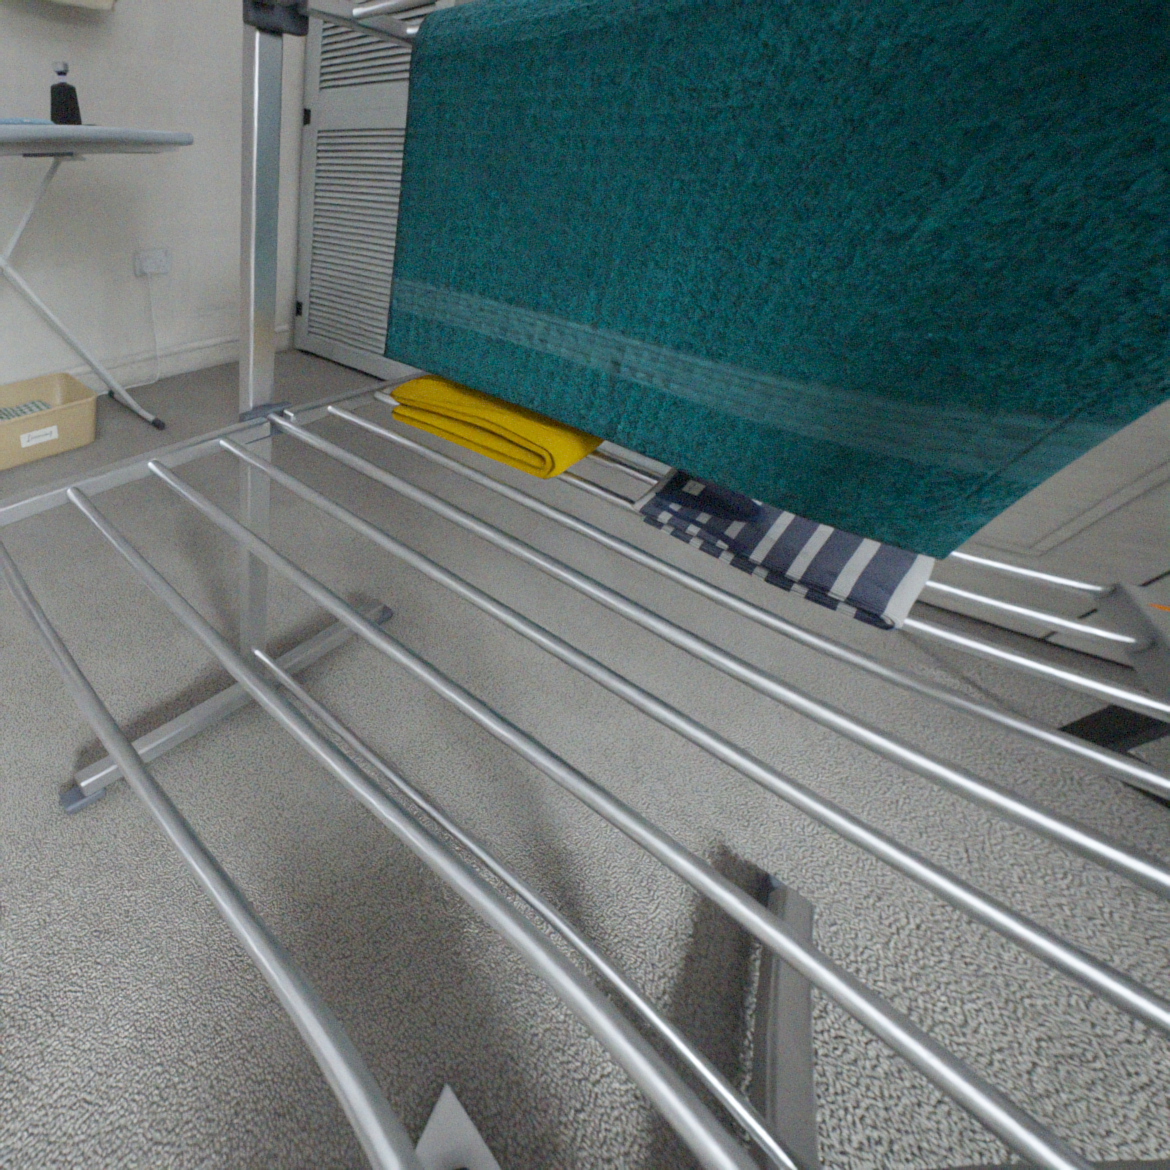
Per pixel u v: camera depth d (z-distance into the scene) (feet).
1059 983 1.913
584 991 0.555
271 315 1.869
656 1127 1.507
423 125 1.585
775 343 1.090
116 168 5.613
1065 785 2.514
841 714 0.875
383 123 5.799
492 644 3.230
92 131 4.092
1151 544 2.997
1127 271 0.826
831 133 0.951
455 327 1.762
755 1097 1.515
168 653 3.135
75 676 0.954
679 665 3.029
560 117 1.279
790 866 2.079
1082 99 0.815
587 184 1.288
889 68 0.899
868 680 2.942
